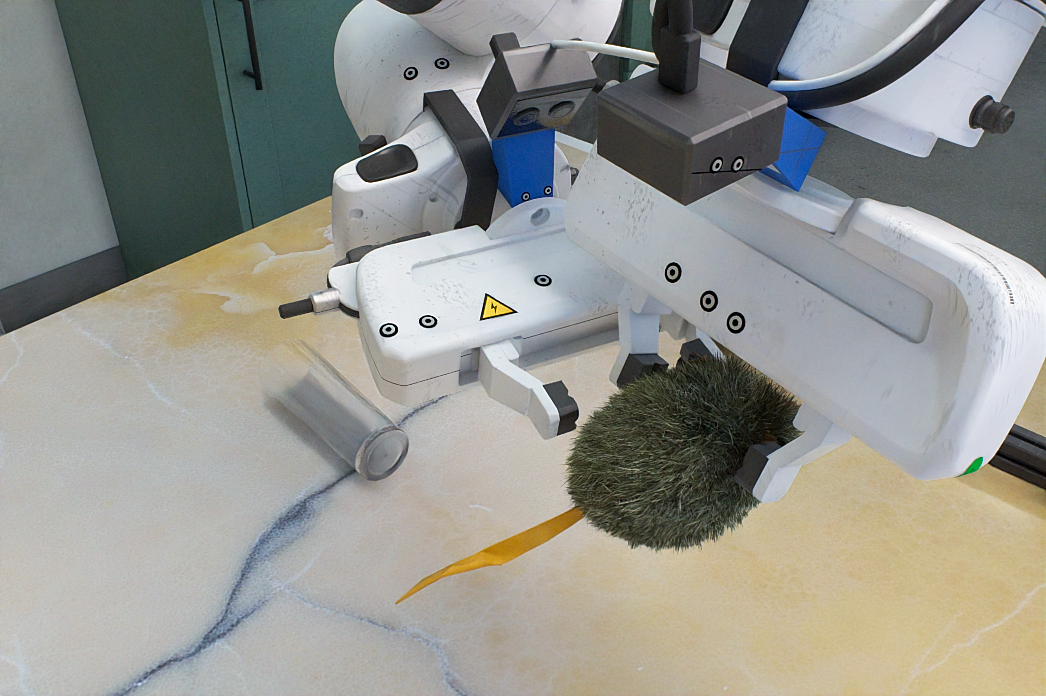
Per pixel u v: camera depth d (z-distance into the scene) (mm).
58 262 2273
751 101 299
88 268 2326
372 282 454
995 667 692
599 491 402
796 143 330
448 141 500
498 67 436
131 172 2116
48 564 770
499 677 686
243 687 679
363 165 491
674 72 302
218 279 1110
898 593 745
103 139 2153
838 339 347
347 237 499
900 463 332
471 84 531
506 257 479
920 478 329
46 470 856
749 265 374
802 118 325
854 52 318
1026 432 849
